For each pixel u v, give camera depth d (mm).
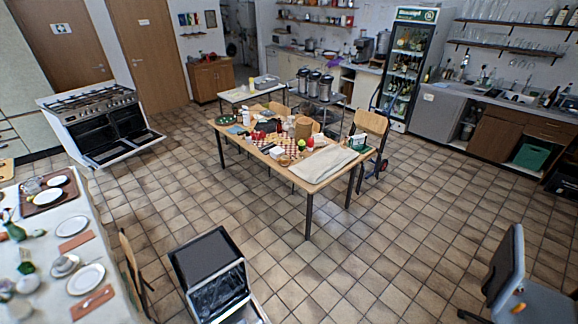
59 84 3940
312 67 5353
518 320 1545
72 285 1442
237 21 7552
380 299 2103
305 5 5277
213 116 4998
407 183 3310
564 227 2708
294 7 5809
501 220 2791
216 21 5150
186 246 1883
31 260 1587
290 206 2980
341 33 5178
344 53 5288
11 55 3119
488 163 3648
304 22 5467
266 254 2456
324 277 2262
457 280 2233
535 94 3317
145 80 4724
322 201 3046
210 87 5296
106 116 3519
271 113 3330
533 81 3356
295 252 2475
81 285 1448
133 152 3471
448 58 3956
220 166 3636
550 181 3094
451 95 3567
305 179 2201
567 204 2986
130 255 1643
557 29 2883
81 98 3436
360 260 2398
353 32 4976
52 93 3522
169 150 3994
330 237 2616
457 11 3659
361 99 4764
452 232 2661
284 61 5917
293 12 5887
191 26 4891
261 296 2128
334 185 3284
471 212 2891
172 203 3031
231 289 2032
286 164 2367
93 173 3517
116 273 1554
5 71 3142
